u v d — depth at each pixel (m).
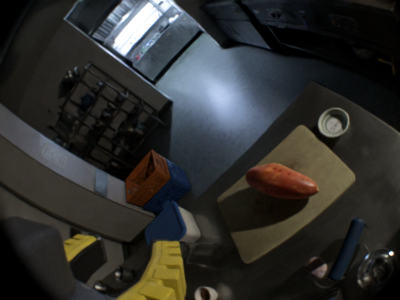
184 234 0.572
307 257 0.389
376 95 1.245
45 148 1.534
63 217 1.733
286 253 0.430
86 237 0.107
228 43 3.426
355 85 1.433
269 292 0.391
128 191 2.129
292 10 1.328
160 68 4.921
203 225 0.654
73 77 2.405
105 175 2.063
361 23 0.823
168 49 4.737
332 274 0.238
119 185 2.151
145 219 2.149
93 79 2.908
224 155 2.121
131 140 3.599
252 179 0.506
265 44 2.286
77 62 2.648
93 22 4.155
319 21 1.178
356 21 0.848
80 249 0.090
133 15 4.498
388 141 0.375
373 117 0.433
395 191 0.311
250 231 0.519
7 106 2.308
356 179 0.403
